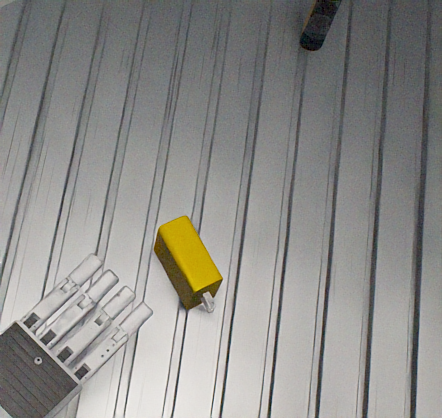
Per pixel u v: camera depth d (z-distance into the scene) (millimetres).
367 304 787
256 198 812
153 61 866
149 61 866
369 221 817
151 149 829
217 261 788
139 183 816
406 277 784
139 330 763
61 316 670
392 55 872
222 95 852
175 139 834
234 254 803
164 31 879
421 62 883
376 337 763
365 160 828
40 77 858
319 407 740
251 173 822
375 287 780
